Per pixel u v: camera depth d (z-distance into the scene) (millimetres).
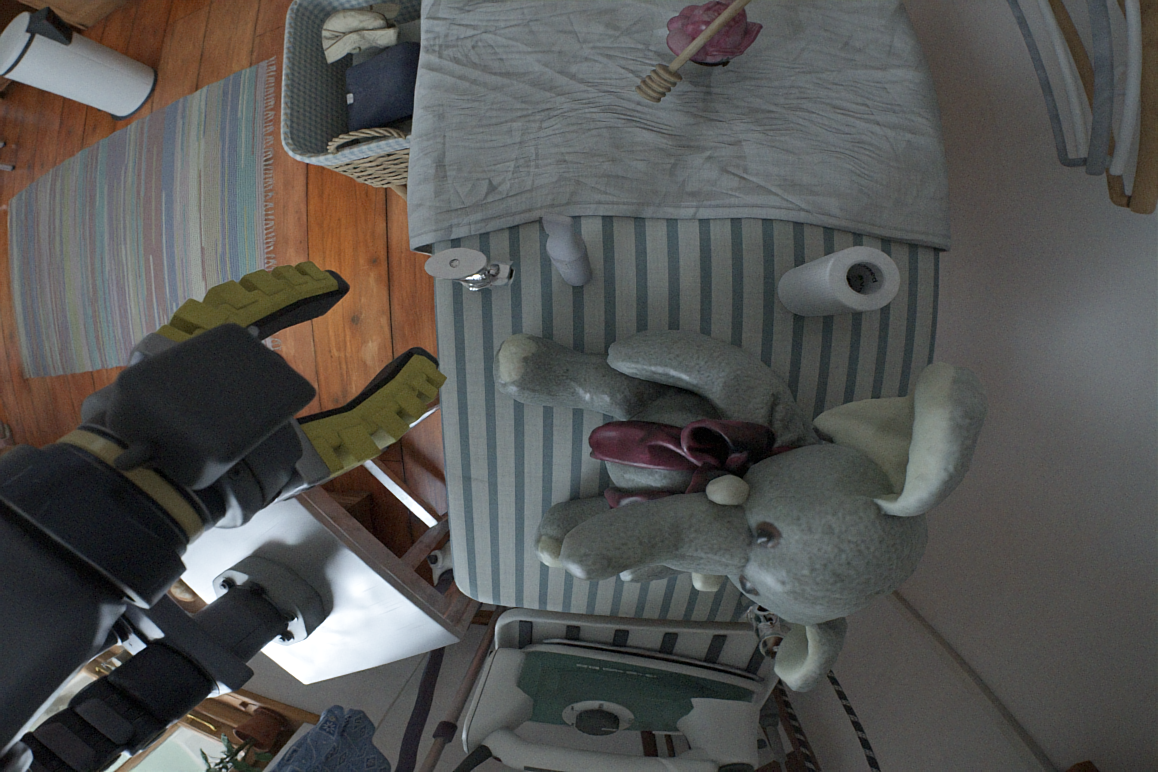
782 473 145
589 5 215
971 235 314
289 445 92
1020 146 211
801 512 128
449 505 372
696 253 263
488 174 277
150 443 55
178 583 1073
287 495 104
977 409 85
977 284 321
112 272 1499
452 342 326
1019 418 280
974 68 215
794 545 127
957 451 84
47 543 50
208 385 57
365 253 1199
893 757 316
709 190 244
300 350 1349
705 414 228
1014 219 251
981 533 314
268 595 489
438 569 1191
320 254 1236
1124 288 158
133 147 1304
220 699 931
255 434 60
